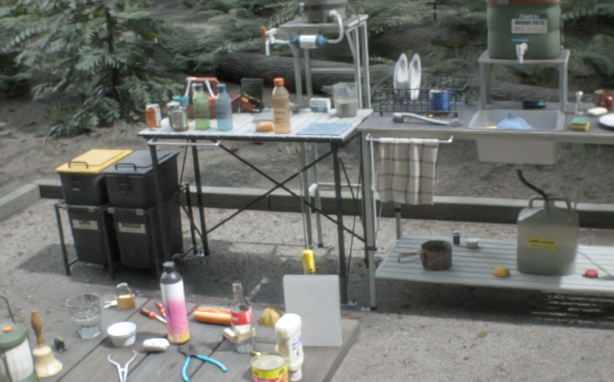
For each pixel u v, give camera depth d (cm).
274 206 524.9
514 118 372.5
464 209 484.9
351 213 509.3
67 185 438.5
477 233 469.6
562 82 363.5
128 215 432.0
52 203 572.2
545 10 355.3
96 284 440.6
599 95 360.5
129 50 733.4
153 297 421.5
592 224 462.5
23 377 190.9
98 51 726.0
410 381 331.9
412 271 386.7
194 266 454.8
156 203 432.7
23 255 485.7
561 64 359.6
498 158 352.3
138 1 722.3
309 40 395.5
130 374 202.3
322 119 402.1
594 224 462.1
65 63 742.2
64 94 745.0
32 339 385.7
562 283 363.0
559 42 367.3
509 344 352.4
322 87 774.7
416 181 357.1
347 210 509.5
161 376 200.7
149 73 772.7
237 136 385.8
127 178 422.7
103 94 780.2
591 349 341.9
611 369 325.8
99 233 442.5
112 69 783.8
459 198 490.8
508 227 474.4
